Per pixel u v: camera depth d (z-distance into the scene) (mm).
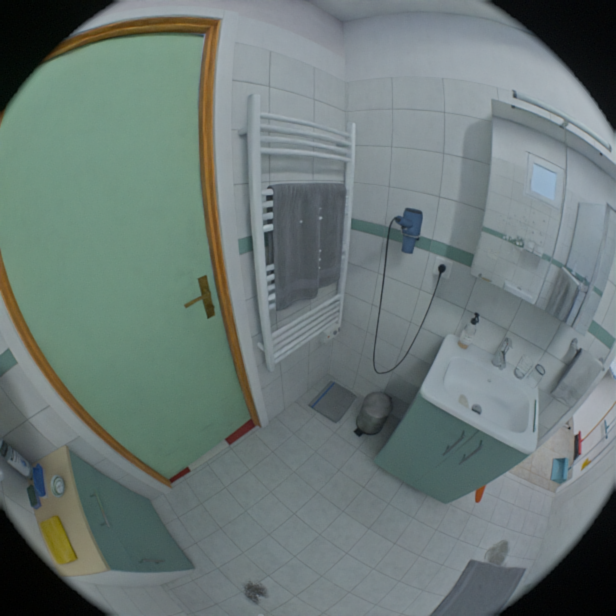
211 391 1095
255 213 675
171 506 855
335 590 490
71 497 245
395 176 865
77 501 249
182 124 504
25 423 253
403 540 714
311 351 1505
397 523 821
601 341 300
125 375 680
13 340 232
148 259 636
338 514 923
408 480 955
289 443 1341
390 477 1094
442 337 1020
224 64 382
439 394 682
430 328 1056
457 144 593
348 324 1478
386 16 321
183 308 818
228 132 545
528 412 526
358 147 912
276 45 435
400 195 894
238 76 448
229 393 1215
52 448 351
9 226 173
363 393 1642
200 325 912
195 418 1060
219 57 353
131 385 711
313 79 628
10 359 224
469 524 659
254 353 1089
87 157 322
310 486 1086
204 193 656
